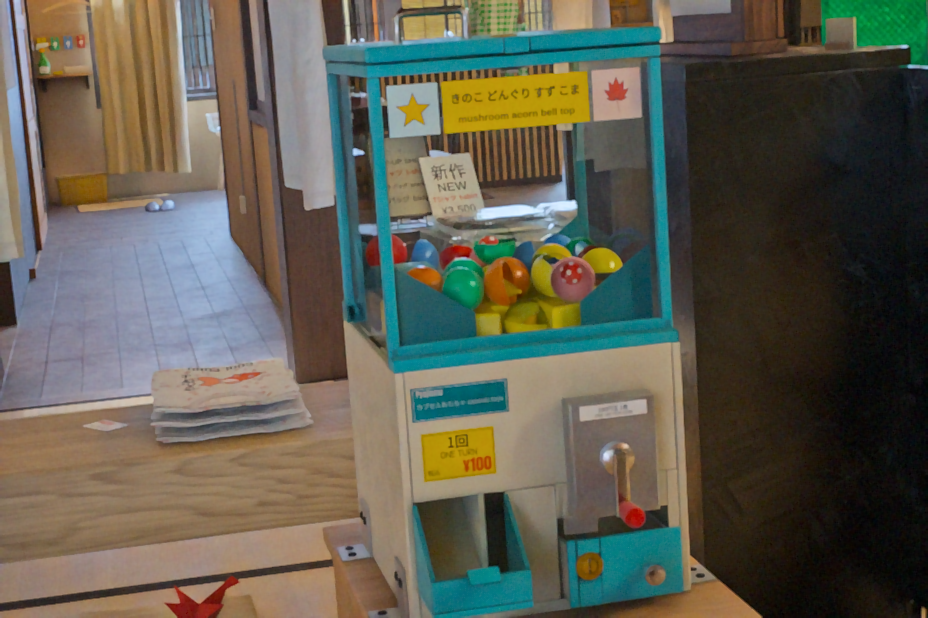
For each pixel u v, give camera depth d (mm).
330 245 5202
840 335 2667
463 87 1632
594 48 1823
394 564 1735
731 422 2650
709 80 2550
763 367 2647
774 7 2696
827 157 2613
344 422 2593
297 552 3567
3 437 2650
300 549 3587
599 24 5459
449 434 1653
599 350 1674
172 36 11302
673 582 1696
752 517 2685
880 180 2639
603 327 1692
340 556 1928
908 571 2760
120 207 11239
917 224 2618
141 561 3579
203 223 9968
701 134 2561
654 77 1661
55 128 11769
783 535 2702
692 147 2561
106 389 5380
